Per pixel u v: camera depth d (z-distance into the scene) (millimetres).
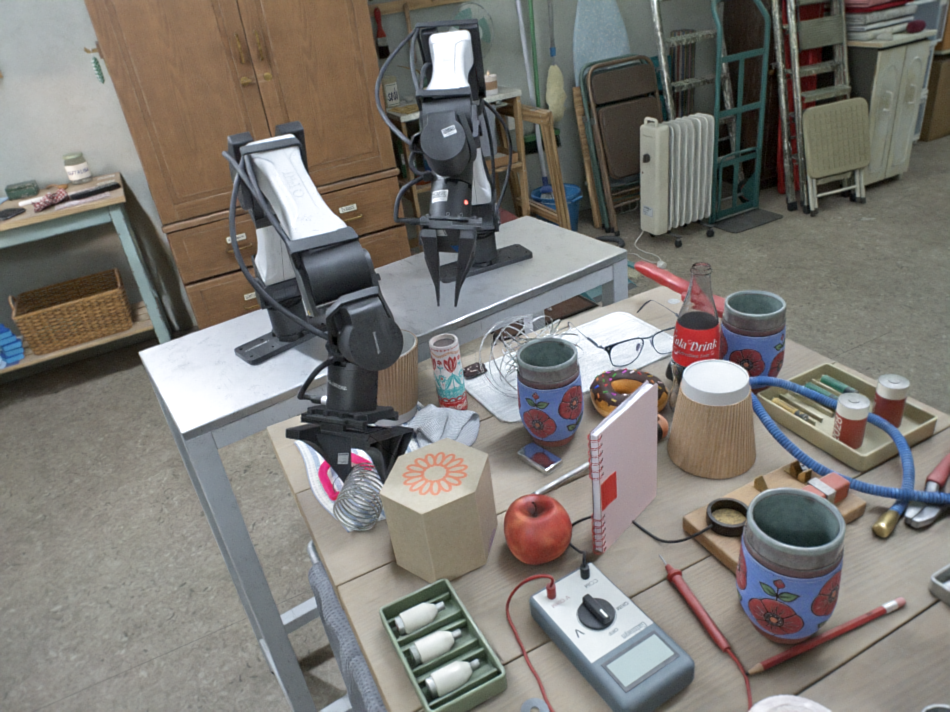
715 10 3347
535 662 641
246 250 2949
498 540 779
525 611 691
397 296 1344
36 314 2805
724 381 800
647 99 3731
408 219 953
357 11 2770
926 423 821
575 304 3168
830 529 596
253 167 854
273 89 2748
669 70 3954
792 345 1049
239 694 1655
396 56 3410
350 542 804
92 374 3177
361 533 815
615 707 578
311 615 1681
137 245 3166
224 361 1200
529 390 859
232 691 1664
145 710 1647
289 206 796
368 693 757
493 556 759
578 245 1454
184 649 1788
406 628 668
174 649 1791
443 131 879
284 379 1121
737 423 794
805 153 3626
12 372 3209
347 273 754
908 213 3626
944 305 2790
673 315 1173
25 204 2744
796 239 3513
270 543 2087
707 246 3571
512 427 957
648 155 3393
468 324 1249
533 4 3610
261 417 1088
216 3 2552
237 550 1148
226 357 1212
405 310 1286
